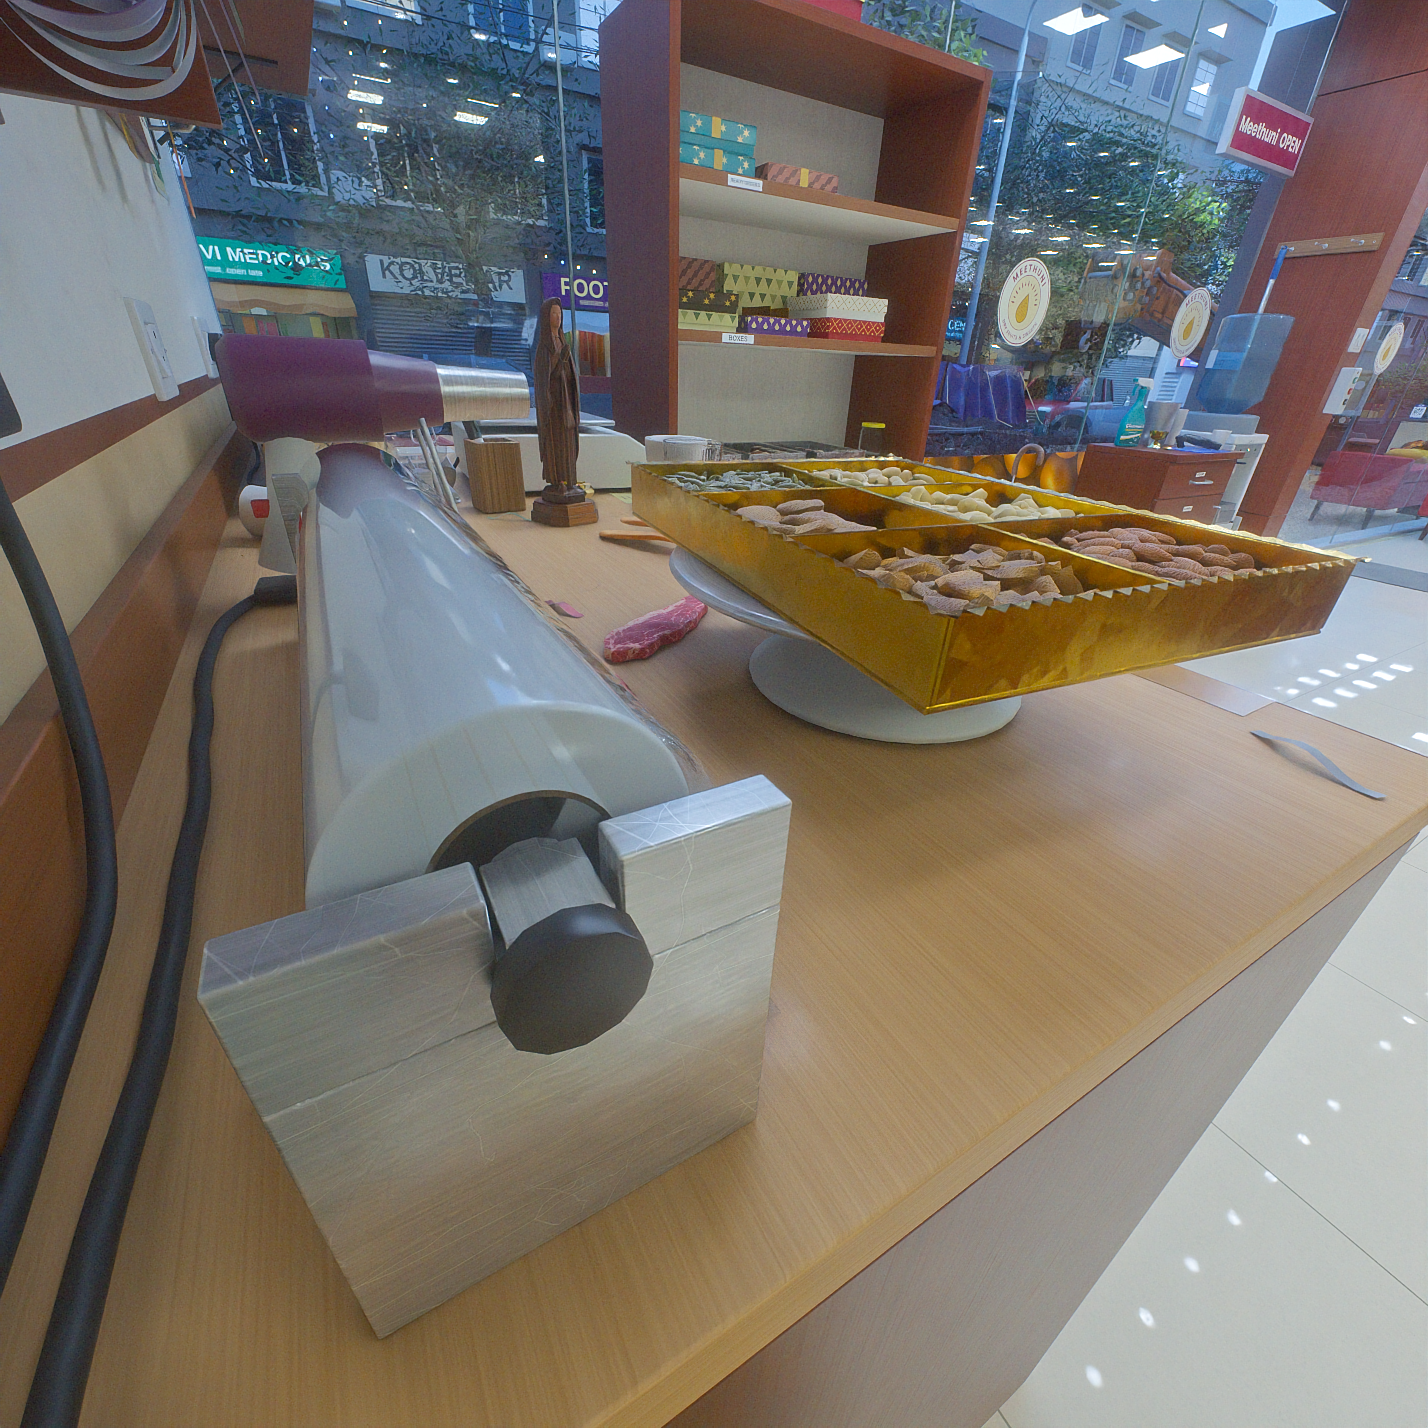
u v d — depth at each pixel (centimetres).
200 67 40.2
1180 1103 37.4
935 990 23.0
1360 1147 106.5
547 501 84.0
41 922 21.3
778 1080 19.9
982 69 159.4
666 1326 14.7
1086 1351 82.7
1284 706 44.7
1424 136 258.8
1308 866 29.8
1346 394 299.6
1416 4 253.6
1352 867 30.9
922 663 22.7
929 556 30.9
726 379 198.6
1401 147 264.6
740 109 168.6
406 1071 11.2
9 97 44.8
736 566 35.1
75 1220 16.0
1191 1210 97.3
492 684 12.6
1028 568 28.7
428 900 10.4
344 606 17.9
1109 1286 88.8
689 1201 16.9
